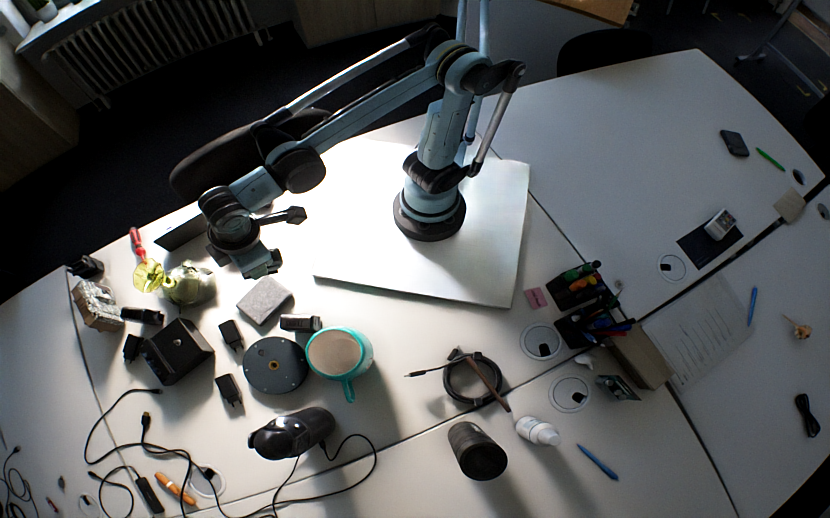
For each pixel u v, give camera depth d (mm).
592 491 649
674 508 621
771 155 1025
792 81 2345
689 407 736
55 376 704
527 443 692
